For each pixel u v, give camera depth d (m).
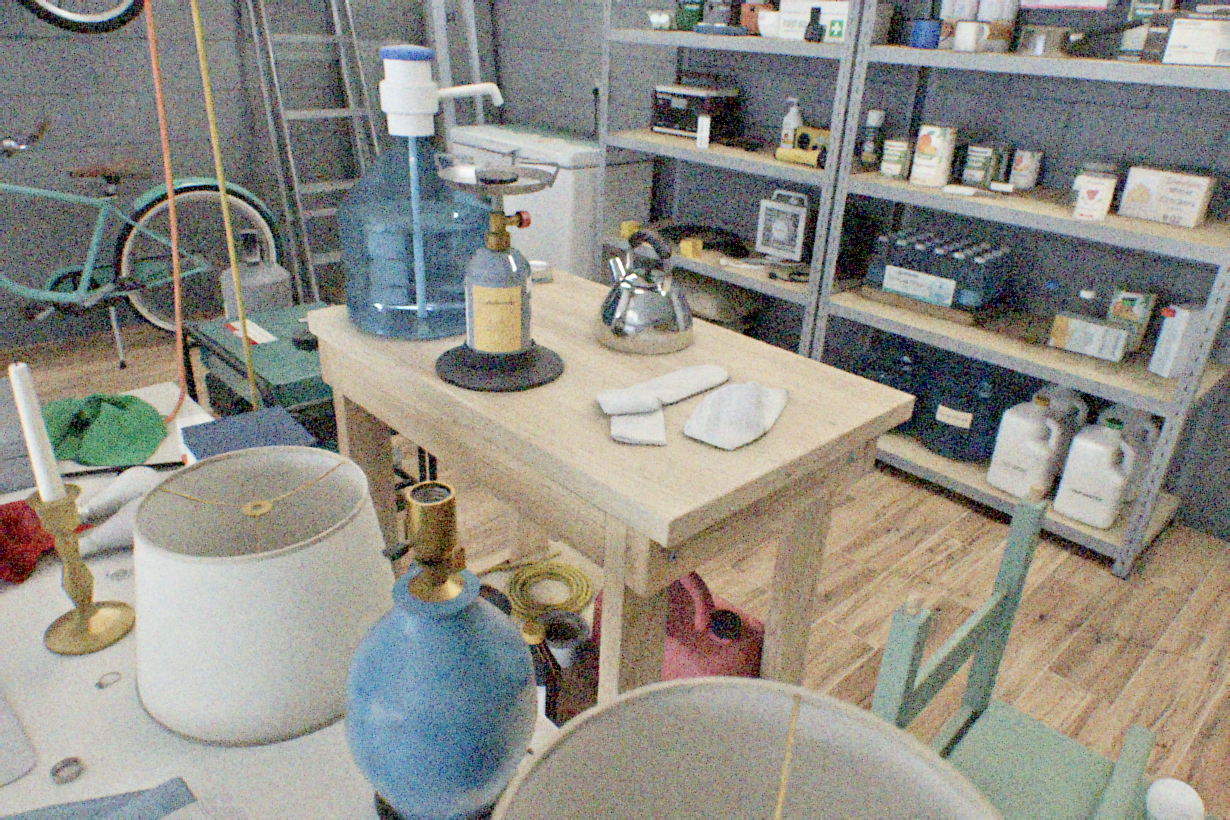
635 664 1.132
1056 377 2.352
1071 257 2.671
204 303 3.998
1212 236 2.105
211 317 3.958
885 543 2.480
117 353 3.522
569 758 0.390
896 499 2.712
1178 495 2.624
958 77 2.775
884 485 2.791
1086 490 2.418
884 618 2.168
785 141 3.194
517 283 1.240
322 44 3.970
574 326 1.519
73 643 0.890
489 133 3.807
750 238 3.564
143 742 0.790
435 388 1.259
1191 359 2.100
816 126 3.072
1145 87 2.409
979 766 1.181
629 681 1.136
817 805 0.441
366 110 3.867
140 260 3.462
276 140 3.764
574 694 1.608
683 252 3.270
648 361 1.382
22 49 3.216
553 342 1.442
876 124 2.917
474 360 1.281
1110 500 2.387
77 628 0.900
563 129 4.040
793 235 3.209
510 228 3.794
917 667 0.947
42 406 3.052
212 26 3.630
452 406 1.237
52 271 3.529
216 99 3.737
